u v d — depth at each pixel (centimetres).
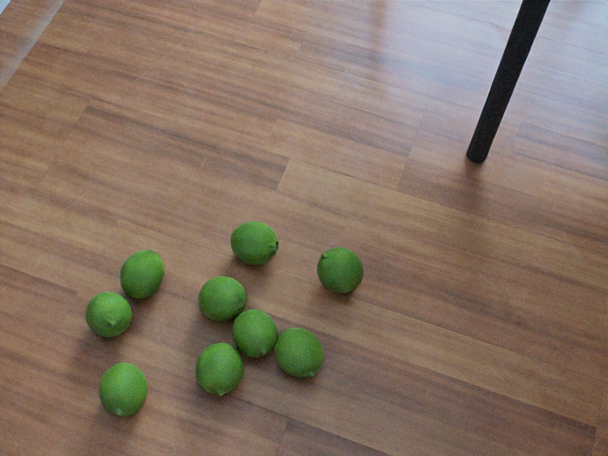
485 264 107.3
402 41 127.1
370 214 111.3
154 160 116.0
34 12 130.6
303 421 96.9
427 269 107.0
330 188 113.4
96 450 95.3
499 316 103.6
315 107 120.6
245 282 106.2
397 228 110.2
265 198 112.7
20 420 97.2
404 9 130.5
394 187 113.5
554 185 113.5
